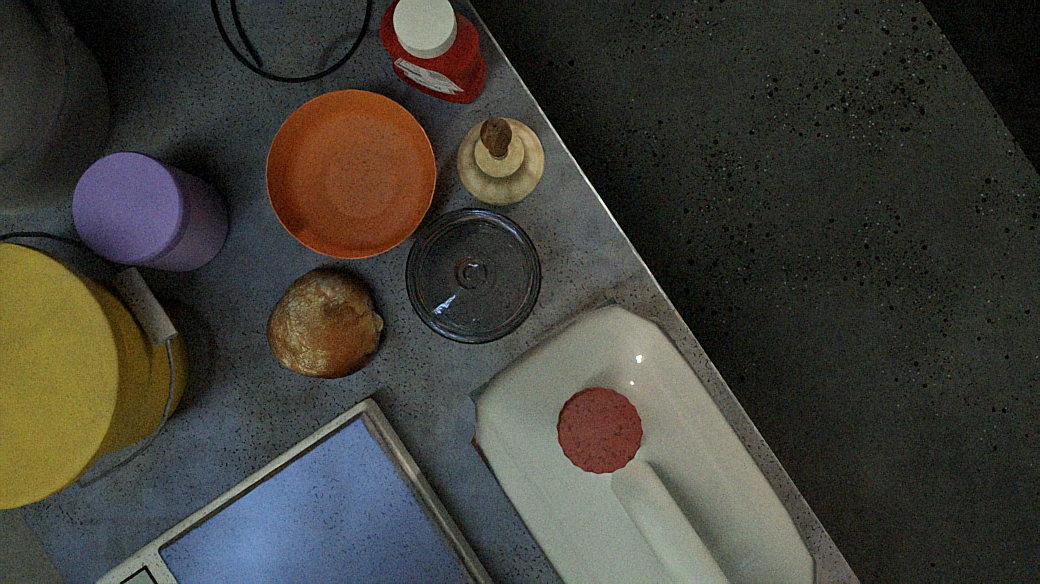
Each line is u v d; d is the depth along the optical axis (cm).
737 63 181.3
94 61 93.2
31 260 72.0
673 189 180.4
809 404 178.9
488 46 94.6
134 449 93.1
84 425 71.8
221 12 94.7
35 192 87.8
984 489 178.3
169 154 94.2
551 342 67.3
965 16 180.7
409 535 85.6
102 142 93.5
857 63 181.3
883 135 180.8
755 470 65.5
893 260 179.9
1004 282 179.8
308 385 93.3
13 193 84.8
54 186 89.7
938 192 180.4
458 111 94.4
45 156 83.7
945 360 179.2
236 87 94.4
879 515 178.1
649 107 181.0
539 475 63.8
